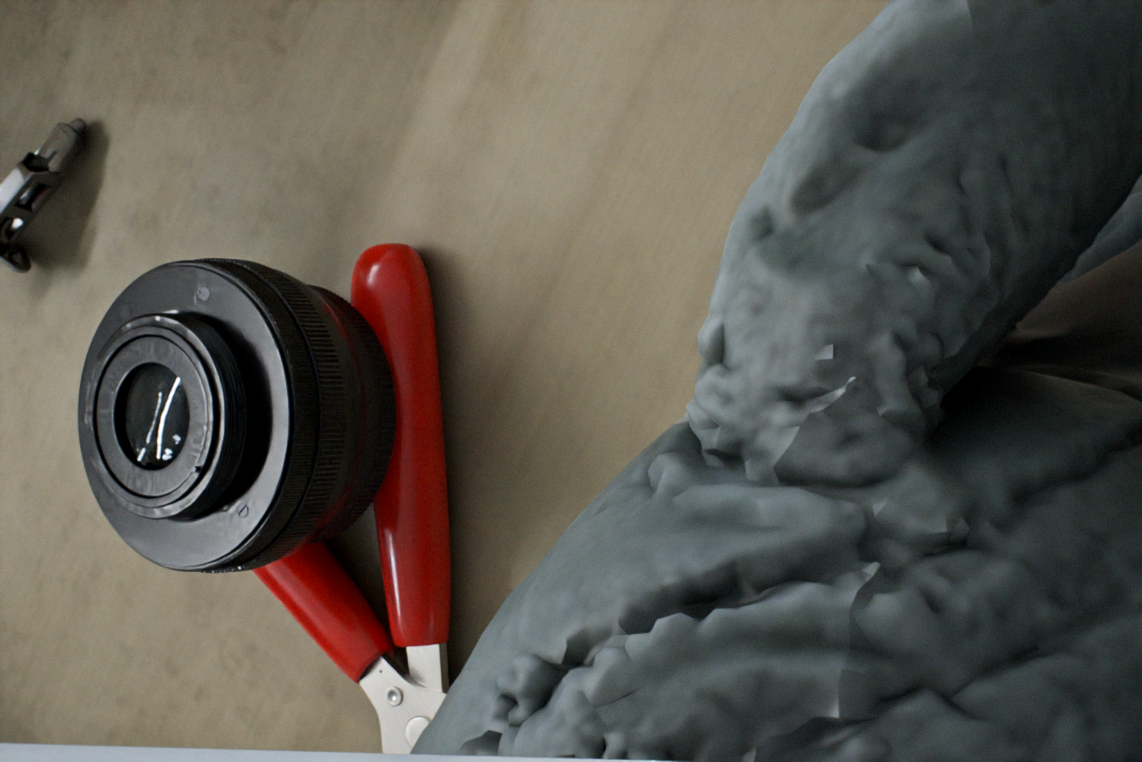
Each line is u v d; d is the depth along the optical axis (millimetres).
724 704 248
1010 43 264
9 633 602
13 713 603
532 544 515
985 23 264
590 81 501
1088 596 257
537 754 254
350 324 510
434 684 521
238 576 561
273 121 547
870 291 257
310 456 485
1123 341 305
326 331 494
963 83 264
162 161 566
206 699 568
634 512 271
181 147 562
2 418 599
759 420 263
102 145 576
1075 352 308
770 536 255
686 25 487
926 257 259
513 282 514
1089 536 260
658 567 257
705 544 257
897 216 260
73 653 591
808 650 249
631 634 255
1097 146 270
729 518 260
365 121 533
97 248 578
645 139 494
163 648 575
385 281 515
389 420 508
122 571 580
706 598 256
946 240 261
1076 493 264
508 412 517
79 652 590
